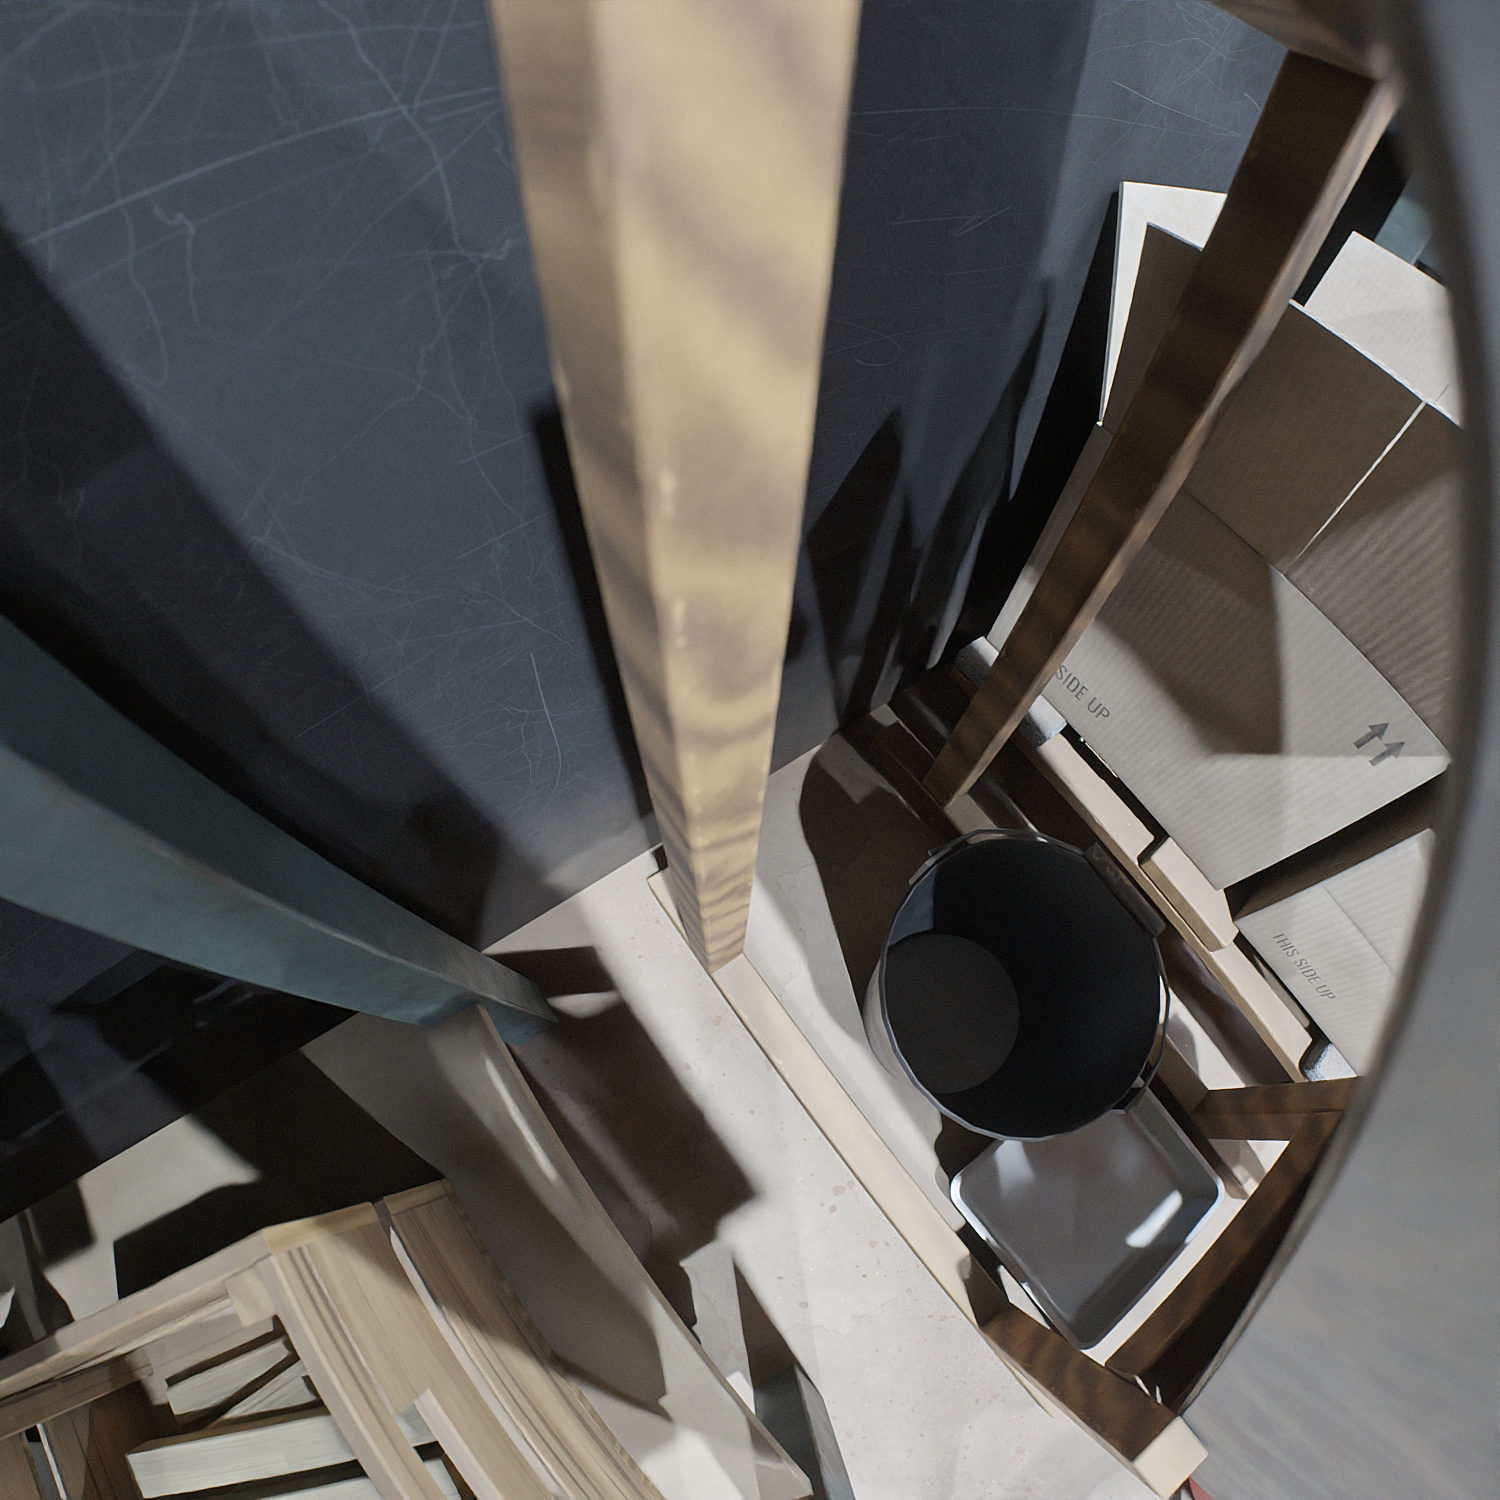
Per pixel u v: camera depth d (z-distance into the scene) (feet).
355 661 0.927
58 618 0.547
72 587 0.538
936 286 0.985
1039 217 0.946
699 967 2.124
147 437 0.494
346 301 0.532
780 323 0.317
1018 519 1.999
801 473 0.434
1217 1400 0.576
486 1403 0.719
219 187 0.367
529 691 1.259
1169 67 0.725
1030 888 1.752
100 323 0.383
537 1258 1.113
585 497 0.480
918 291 0.976
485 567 0.956
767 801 2.418
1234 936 1.664
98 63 0.232
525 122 0.229
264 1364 0.855
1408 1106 0.225
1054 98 0.719
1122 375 1.154
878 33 0.541
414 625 0.953
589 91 0.181
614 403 0.337
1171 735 1.642
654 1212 1.740
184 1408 0.770
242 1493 0.652
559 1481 0.691
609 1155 1.823
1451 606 0.758
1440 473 0.644
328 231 0.463
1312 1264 0.329
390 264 0.529
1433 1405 0.233
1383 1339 0.271
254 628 0.762
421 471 0.759
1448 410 1.253
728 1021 2.038
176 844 0.522
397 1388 0.595
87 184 0.292
